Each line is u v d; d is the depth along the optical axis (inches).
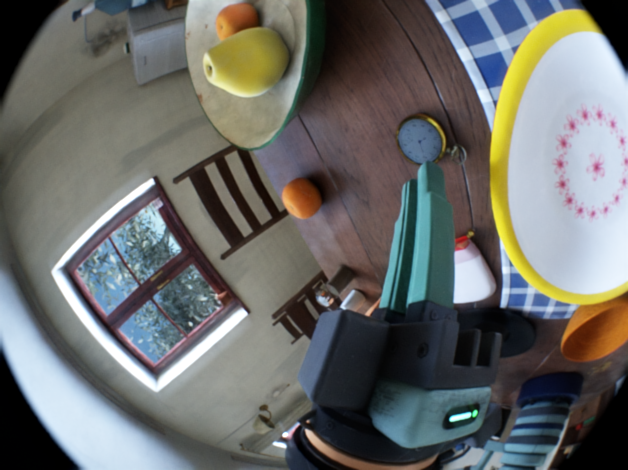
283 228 63.48
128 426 15.23
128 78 29.04
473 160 5.24
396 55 4.79
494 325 7.41
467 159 5.39
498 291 6.74
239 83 6.46
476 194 5.78
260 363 55.64
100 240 33.14
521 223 3.76
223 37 6.23
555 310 4.13
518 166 3.24
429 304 2.59
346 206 11.26
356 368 2.12
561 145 2.36
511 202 3.66
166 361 41.92
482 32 2.41
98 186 28.60
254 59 5.79
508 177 3.41
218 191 50.80
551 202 3.35
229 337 50.37
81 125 21.70
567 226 3.00
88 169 25.89
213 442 37.67
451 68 3.94
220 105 10.66
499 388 9.34
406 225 4.53
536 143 2.88
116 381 23.88
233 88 6.64
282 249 63.11
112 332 32.19
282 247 63.13
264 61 6.04
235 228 29.76
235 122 10.71
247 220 30.60
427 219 3.62
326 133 9.07
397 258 4.22
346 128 8.16
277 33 6.22
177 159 43.10
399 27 3.99
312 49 4.26
